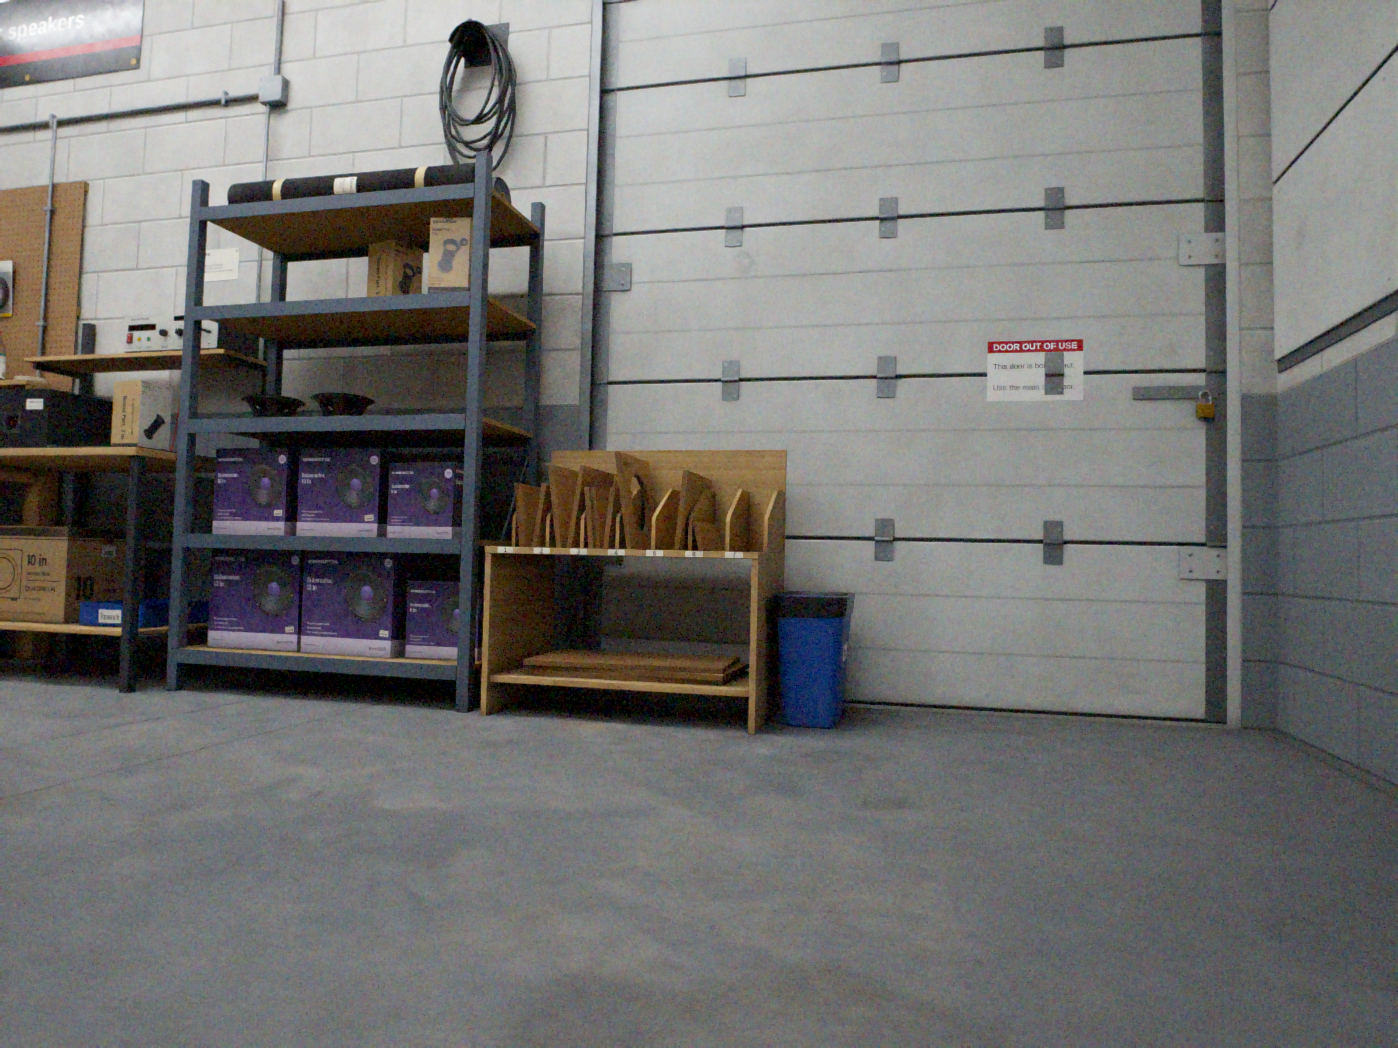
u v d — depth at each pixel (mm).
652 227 3322
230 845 1452
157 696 2870
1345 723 2272
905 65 3136
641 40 3368
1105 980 1047
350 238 3287
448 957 1072
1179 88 2926
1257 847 1563
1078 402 2954
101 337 3795
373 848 1460
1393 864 1477
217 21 3737
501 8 3431
